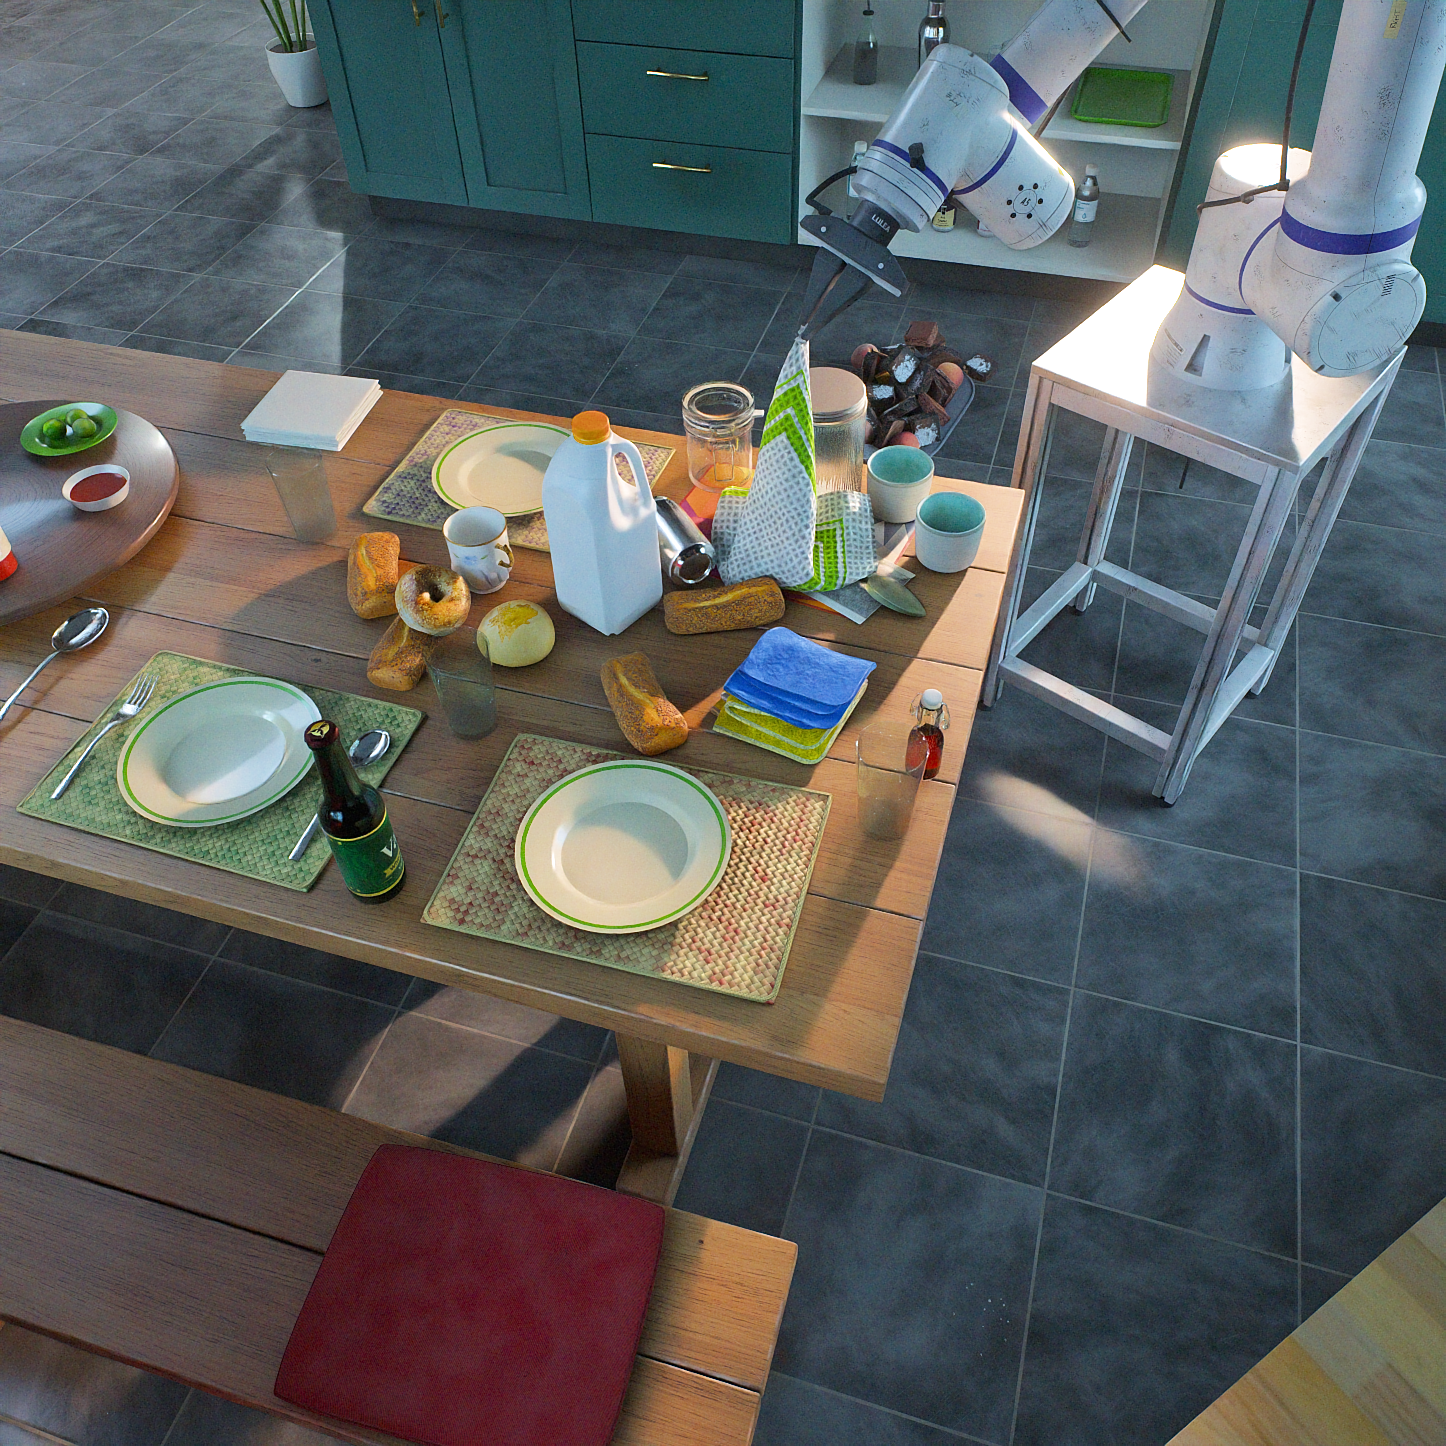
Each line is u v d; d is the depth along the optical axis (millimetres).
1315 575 2678
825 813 1309
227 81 4793
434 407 1863
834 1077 1127
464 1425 1181
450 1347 1226
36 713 1449
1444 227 3015
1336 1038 1940
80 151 4381
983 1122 1863
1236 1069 1909
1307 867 2161
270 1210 1357
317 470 1761
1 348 2014
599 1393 1197
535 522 1661
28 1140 1420
